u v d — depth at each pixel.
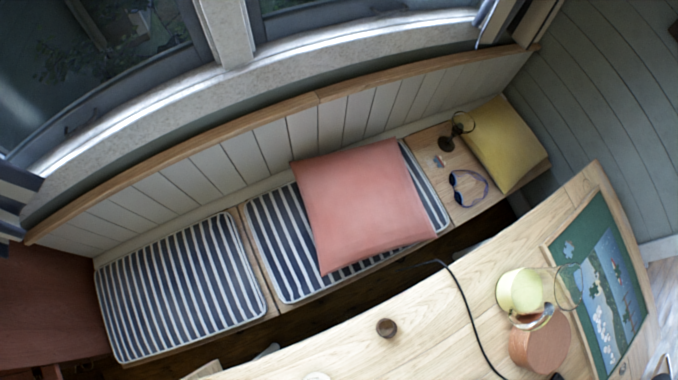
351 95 0.761
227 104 0.606
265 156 0.857
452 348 0.559
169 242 0.851
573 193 0.720
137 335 0.728
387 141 0.938
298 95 0.729
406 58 0.770
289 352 0.544
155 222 0.878
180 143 0.630
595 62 0.693
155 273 0.808
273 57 0.557
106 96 0.450
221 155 0.736
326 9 0.544
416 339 0.566
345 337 0.563
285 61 0.569
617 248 0.649
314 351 0.548
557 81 0.910
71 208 0.551
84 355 0.593
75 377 0.983
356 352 0.552
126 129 0.496
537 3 0.498
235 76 0.540
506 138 0.991
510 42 0.888
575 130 0.923
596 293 0.598
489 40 0.612
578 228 0.668
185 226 0.921
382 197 0.821
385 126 1.050
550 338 0.491
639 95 0.565
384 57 0.727
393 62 0.765
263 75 0.578
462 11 0.672
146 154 0.627
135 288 0.783
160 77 0.498
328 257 0.792
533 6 0.516
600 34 0.612
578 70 0.785
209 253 0.848
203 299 0.795
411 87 0.855
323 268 0.796
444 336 0.569
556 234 0.649
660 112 0.502
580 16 0.651
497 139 0.993
